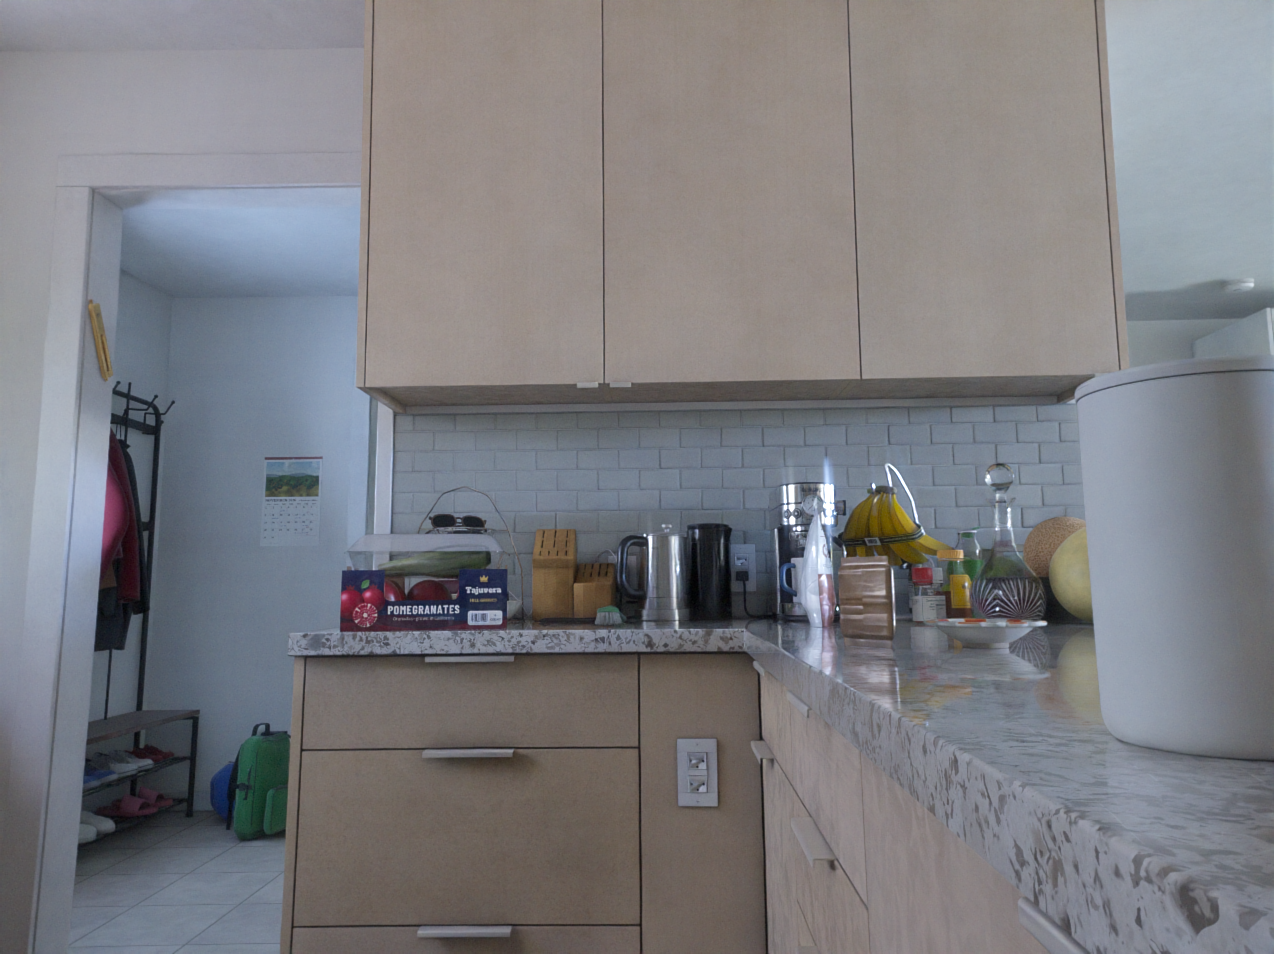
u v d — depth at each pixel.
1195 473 0.426
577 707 1.685
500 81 2.152
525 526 2.336
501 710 1.689
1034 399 2.343
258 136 2.508
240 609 4.449
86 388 2.449
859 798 0.783
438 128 2.142
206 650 4.429
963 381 2.161
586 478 2.347
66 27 2.454
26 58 2.559
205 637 4.437
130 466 4.022
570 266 2.088
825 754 0.951
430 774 1.678
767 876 1.567
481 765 1.677
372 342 2.080
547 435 2.365
